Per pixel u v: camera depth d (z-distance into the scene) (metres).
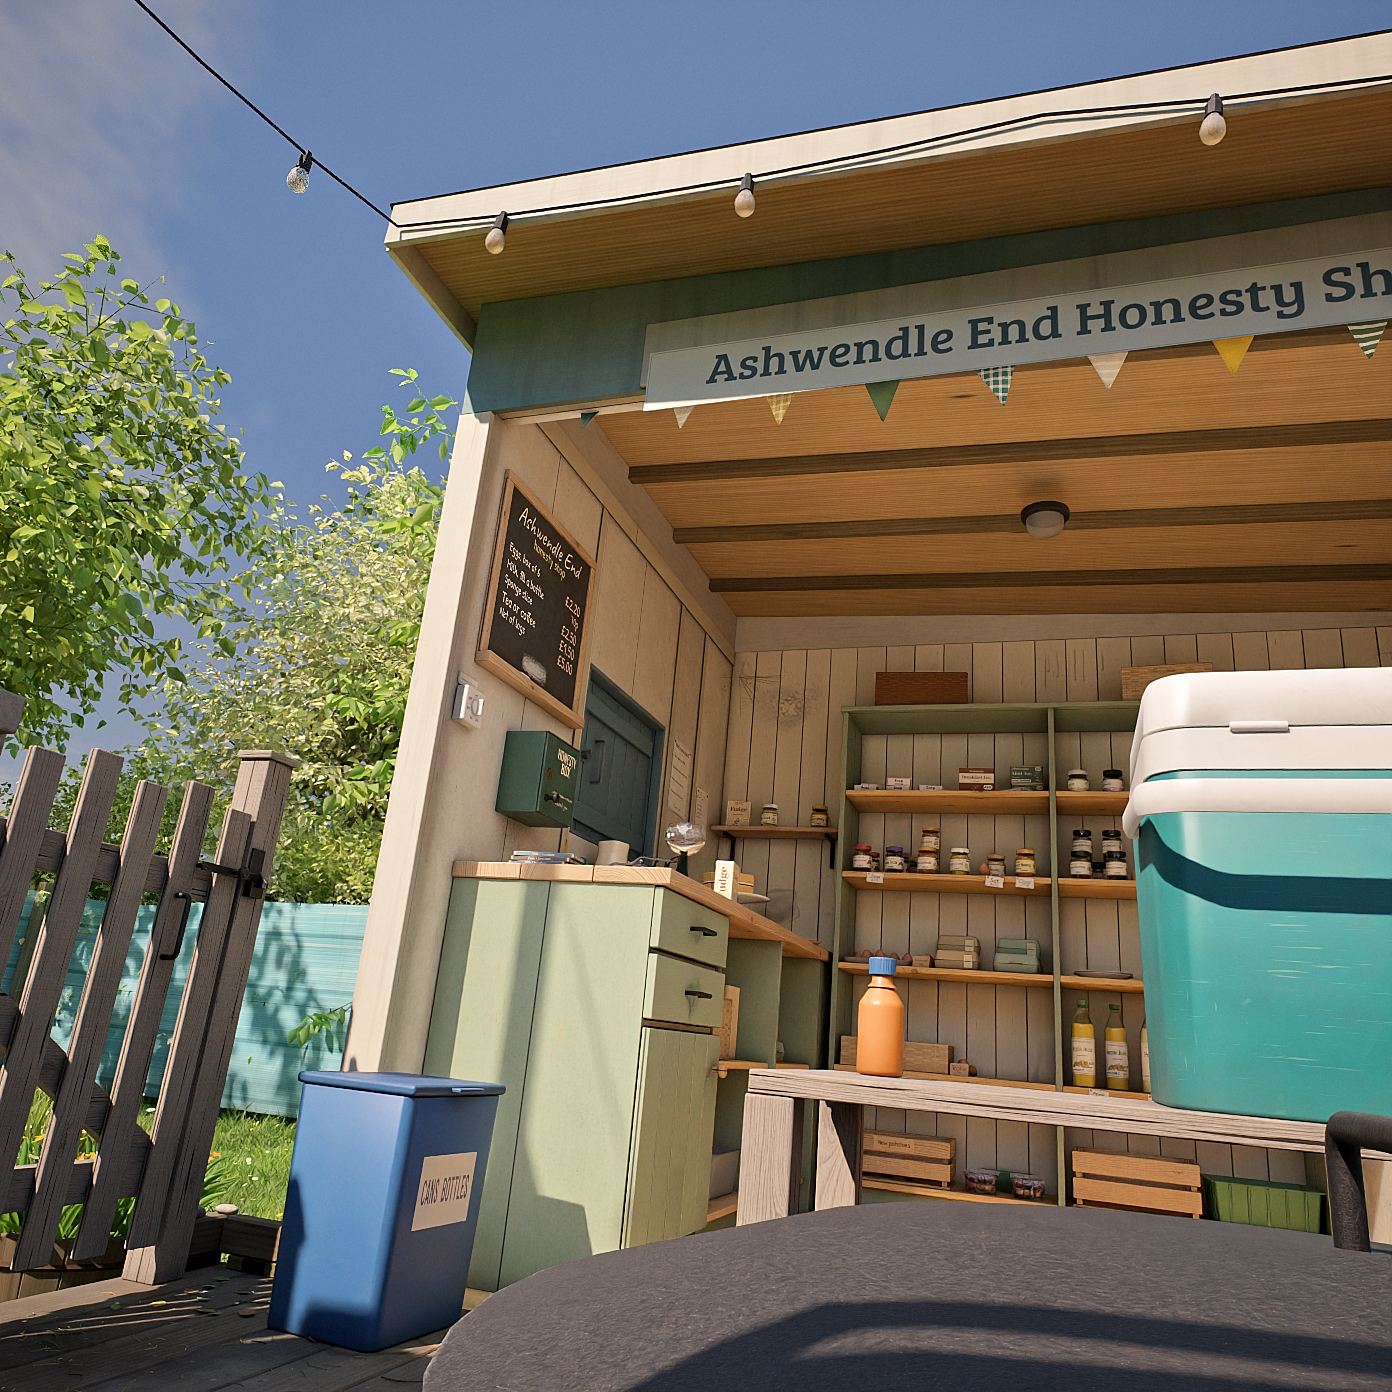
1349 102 1.978
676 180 2.345
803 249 2.531
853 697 4.507
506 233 2.611
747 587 4.384
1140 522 3.460
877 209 2.380
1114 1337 0.258
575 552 3.183
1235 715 0.819
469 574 2.624
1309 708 0.803
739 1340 0.269
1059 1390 0.222
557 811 2.775
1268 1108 0.732
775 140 2.287
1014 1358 0.241
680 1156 2.396
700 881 4.254
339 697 8.971
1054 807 3.780
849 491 3.608
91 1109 1.892
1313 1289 0.308
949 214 2.367
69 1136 1.828
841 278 2.515
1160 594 4.053
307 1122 1.877
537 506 2.942
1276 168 2.138
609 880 2.370
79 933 9.071
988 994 3.936
